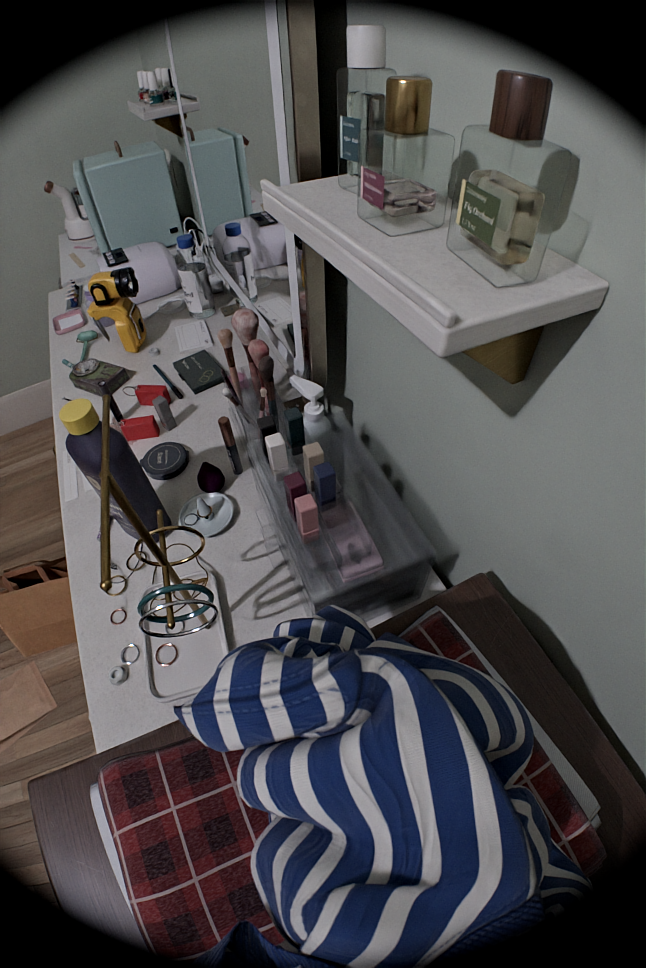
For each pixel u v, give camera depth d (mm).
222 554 585
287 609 532
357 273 254
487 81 237
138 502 530
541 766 264
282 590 548
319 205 311
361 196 271
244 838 256
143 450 715
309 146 381
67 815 311
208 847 250
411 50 277
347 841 167
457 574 549
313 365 581
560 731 336
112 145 1313
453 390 415
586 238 231
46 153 1236
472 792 167
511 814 161
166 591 363
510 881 141
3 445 1834
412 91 210
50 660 1237
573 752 325
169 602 358
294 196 327
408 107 217
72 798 320
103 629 526
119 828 249
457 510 492
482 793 166
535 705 351
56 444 737
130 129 1300
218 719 187
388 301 235
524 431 346
